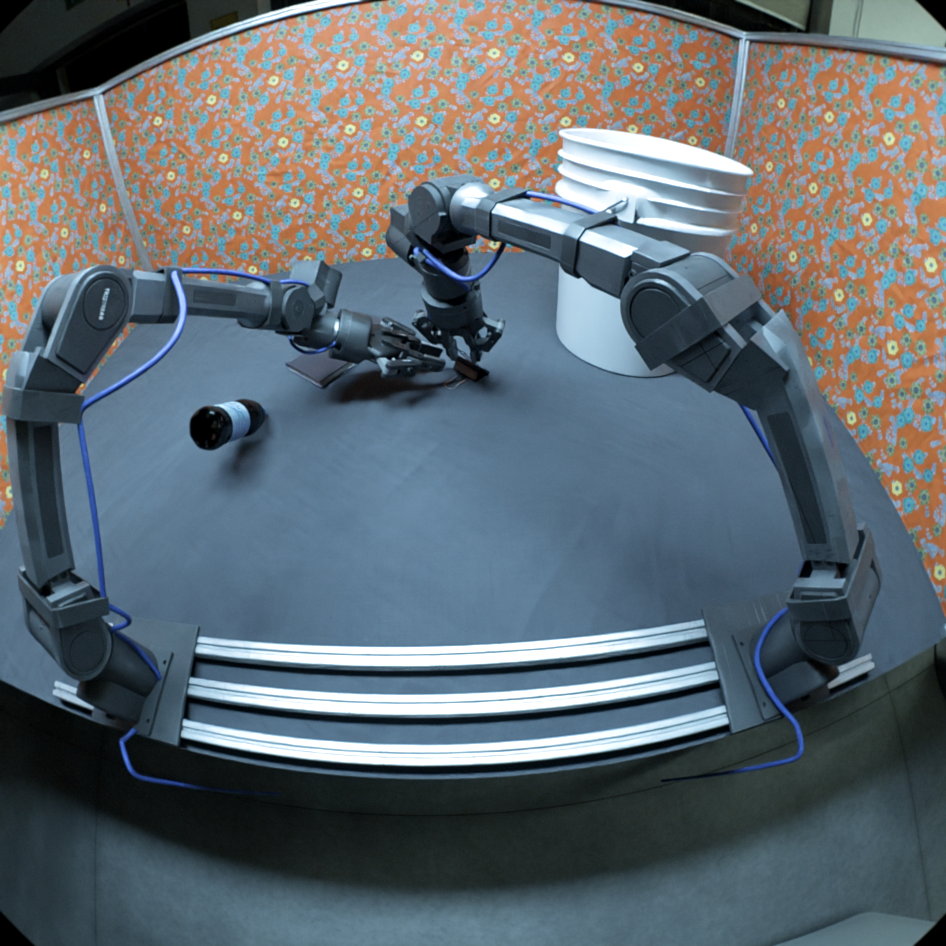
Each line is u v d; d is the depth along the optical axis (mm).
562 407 647
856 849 645
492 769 339
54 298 210
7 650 355
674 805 913
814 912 546
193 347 818
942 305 350
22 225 458
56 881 525
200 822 850
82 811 753
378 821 926
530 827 915
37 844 590
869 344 533
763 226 765
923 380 420
